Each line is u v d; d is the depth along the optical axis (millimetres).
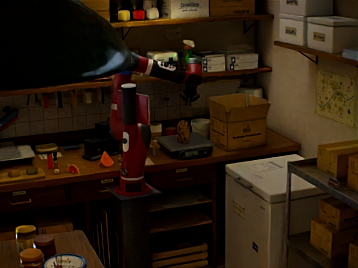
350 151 3236
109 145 4187
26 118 4245
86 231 3911
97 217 4113
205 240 4374
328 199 3403
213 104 4225
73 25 849
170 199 4199
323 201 3382
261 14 4458
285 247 3553
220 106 4136
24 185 3650
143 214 3637
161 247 4305
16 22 819
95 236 4064
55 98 4142
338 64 3773
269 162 4050
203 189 4304
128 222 3627
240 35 4700
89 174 3784
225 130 4144
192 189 4382
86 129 4427
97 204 4197
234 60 4435
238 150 4188
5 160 3885
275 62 4499
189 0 4203
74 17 865
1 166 3944
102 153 4090
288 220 3508
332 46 3397
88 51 843
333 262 3267
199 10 4247
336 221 3292
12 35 803
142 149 3544
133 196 3545
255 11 4687
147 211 4018
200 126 4434
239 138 4180
